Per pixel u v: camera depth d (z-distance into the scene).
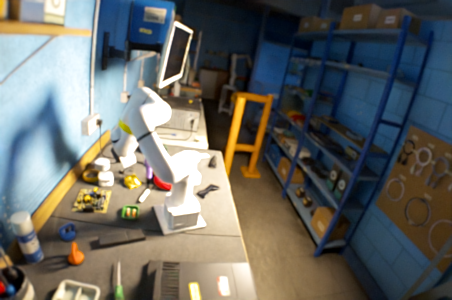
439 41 1.185
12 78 0.502
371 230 1.660
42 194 0.727
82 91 0.995
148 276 0.617
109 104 1.432
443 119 1.167
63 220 0.739
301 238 2.080
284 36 6.952
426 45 1.236
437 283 1.038
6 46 0.451
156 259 0.703
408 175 1.388
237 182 2.837
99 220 0.794
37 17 0.346
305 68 3.062
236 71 7.208
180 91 3.294
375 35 1.587
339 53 2.358
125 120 0.823
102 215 0.822
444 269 0.986
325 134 2.330
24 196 0.613
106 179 0.972
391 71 1.293
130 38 1.523
